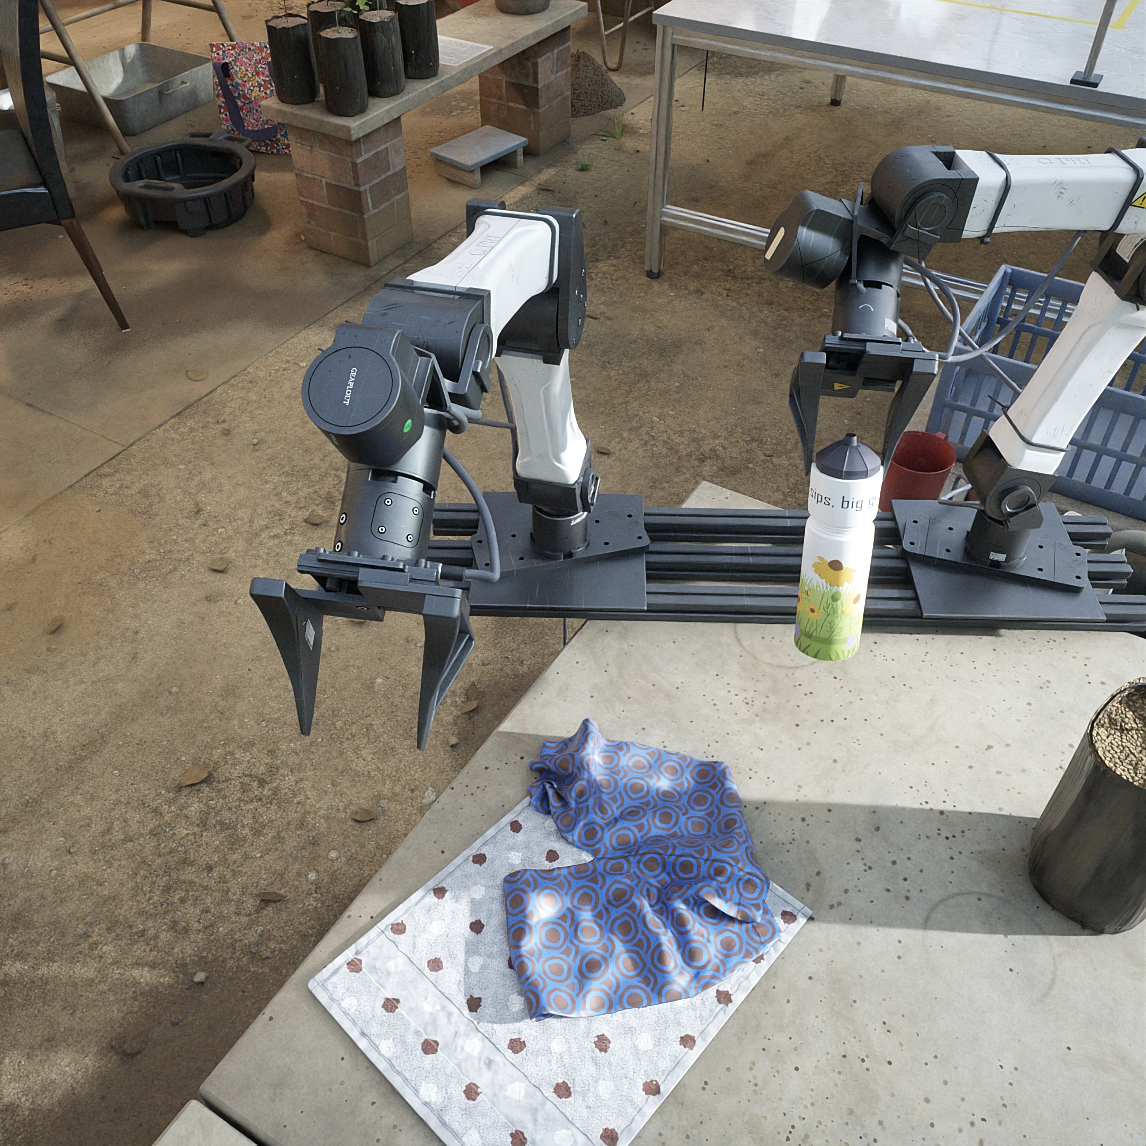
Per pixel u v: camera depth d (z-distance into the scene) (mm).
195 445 2734
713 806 1035
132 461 2685
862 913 965
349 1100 849
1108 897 907
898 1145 826
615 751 1085
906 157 924
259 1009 1687
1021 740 1104
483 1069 861
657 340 3095
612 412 2838
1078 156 936
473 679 2174
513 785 1064
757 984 918
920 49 2630
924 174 898
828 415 2830
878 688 1154
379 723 2095
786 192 3794
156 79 4511
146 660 2211
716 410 2843
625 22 4485
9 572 2399
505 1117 835
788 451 2712
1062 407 1082
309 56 3074
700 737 1106
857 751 1094
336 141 3153
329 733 2074
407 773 2009
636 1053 871
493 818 1036
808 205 920
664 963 914
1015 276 2010
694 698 1144
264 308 3210
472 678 2176
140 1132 1556
